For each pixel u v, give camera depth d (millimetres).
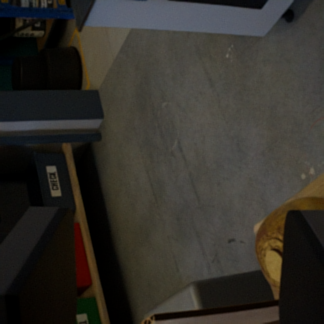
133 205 3323
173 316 247
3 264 73
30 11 3876
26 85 3901
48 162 3592
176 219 2869
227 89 2413
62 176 3586
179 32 2749
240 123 2342
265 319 291
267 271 608
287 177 2091
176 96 2809
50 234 84
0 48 4438
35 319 72
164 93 2918
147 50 3066
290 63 2040
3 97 3441
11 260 74
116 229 3569
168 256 2965
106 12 1678
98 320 3247
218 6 1782
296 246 90
